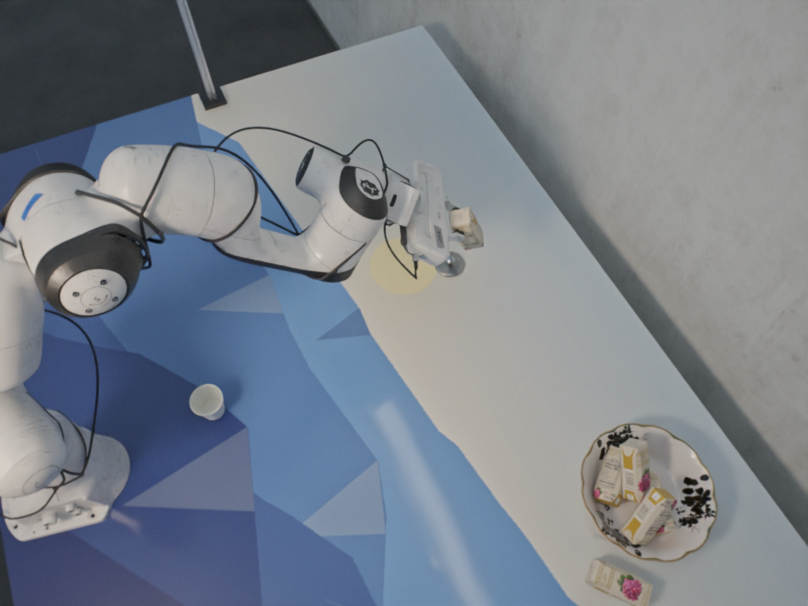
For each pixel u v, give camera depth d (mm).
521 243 1433
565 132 1556
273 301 1345
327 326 1319
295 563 1095
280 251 922
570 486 1171
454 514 1141
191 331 1306
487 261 1407
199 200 742
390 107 1629
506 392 1258
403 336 1312
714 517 1090
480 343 1309
